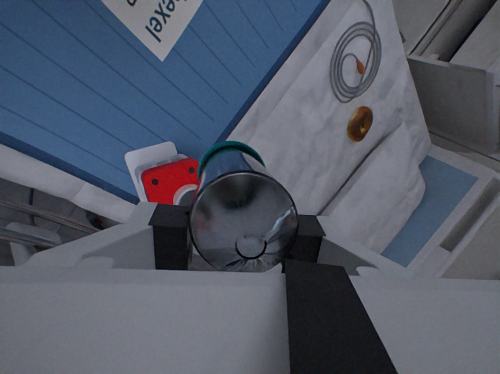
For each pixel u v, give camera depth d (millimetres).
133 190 679
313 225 97
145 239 79
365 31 832
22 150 541
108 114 578
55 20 499
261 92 741
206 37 609
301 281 52
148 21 547
